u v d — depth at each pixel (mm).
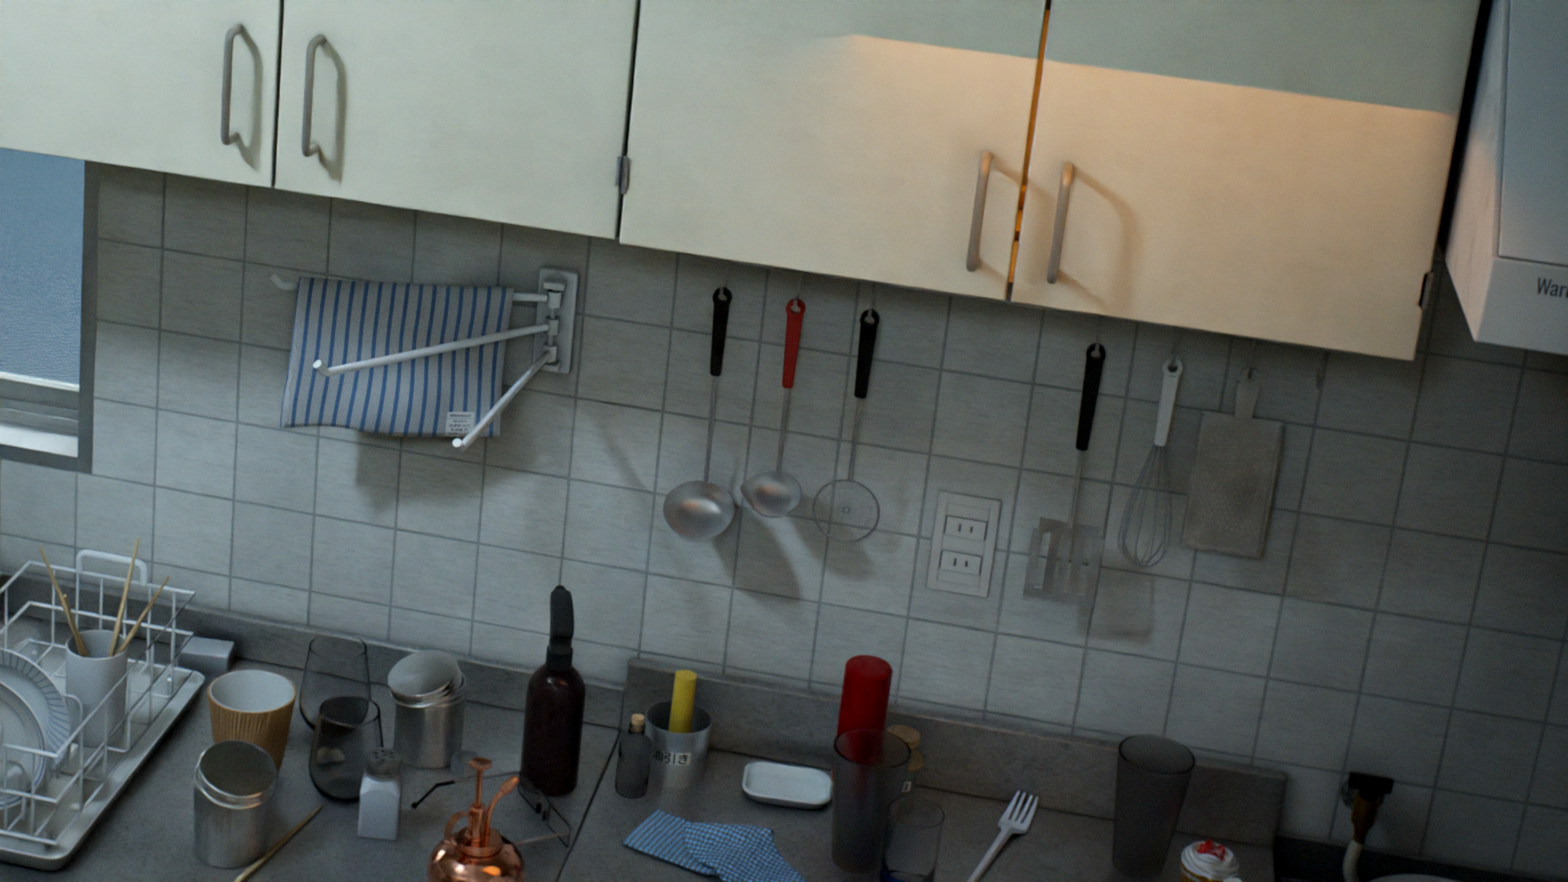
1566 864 2857
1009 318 2837
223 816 2691
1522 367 2719
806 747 3017
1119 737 2941
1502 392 2731
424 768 2949
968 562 2921
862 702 2831
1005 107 2410
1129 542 2875
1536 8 2219
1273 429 2745
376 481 3073
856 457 2923
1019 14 2383
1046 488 2880
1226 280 2405
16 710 2689
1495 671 2816
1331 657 2856
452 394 2936
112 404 3129
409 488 3065
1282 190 2370
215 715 2850
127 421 3130
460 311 2907
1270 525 2831
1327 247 2374
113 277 3081
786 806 2927
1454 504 2776
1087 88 2387
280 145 2603
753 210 2494
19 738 2710
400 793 2788
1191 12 2346
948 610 2947
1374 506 2798
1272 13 2329
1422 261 2357
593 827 2853
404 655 3114
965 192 2441
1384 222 2356
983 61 2403
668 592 3023
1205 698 2904
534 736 2893
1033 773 2959
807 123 2459
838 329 2887
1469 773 2854
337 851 2762
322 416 2931
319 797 2867
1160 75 2368
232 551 3145
